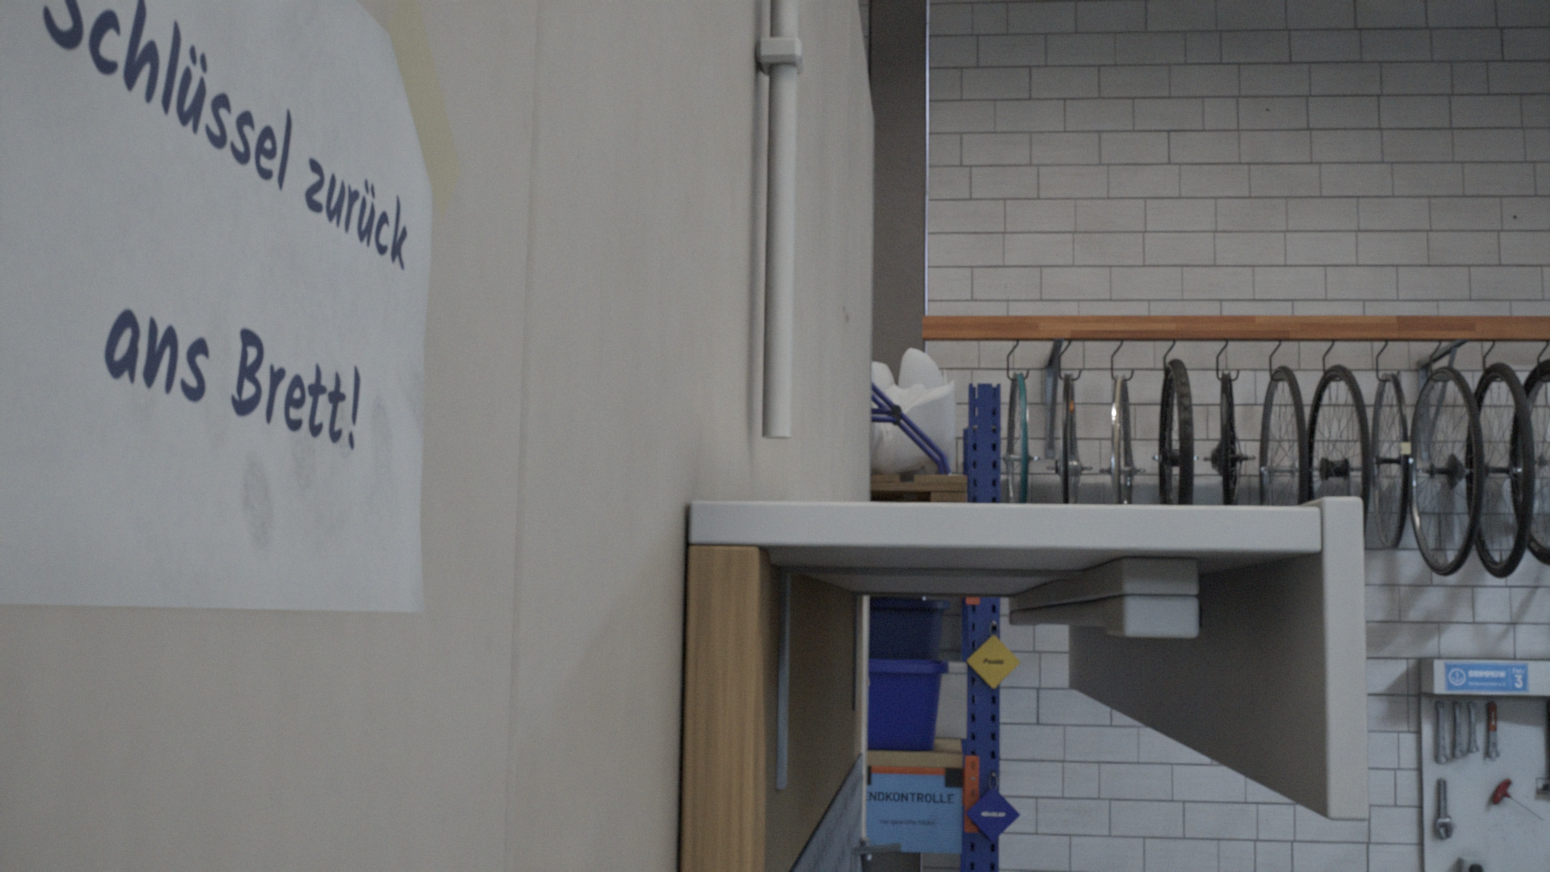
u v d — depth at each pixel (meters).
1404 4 5.524
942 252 5.600
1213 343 5.454
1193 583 0.648
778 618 0.852
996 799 4.177
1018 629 5.409
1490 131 5.435
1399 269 5.412
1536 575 5.237
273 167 0.234
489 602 0.354
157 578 0.198
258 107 0.229
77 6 0.180
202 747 0.215
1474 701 5.189
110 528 0.187
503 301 0.364
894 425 4.577
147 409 0.196
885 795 4.254
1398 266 5.418
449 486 0.325
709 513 0.624
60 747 0.180
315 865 0.255
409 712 0.301
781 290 0.837
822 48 1.329
